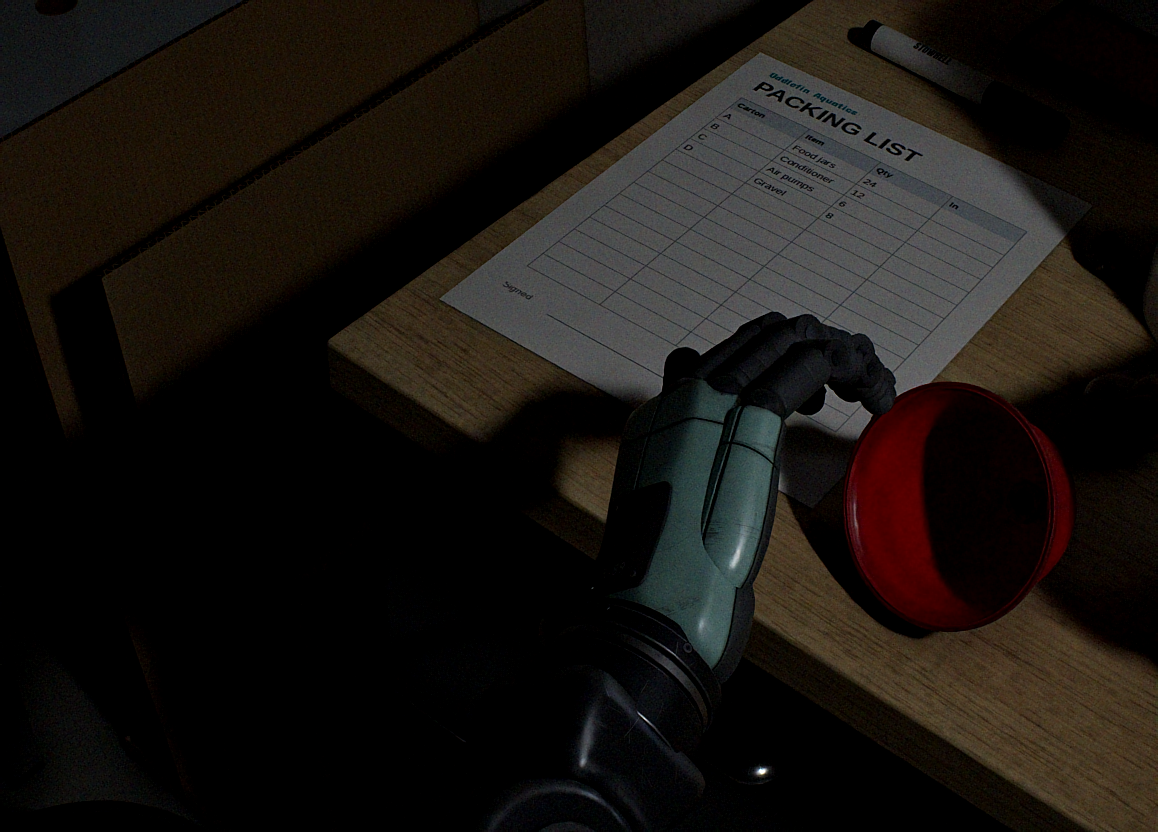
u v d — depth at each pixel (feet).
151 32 5.308
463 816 1.778
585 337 2.939
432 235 4.924
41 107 5.040
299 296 4.617
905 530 2.600
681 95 3.421
